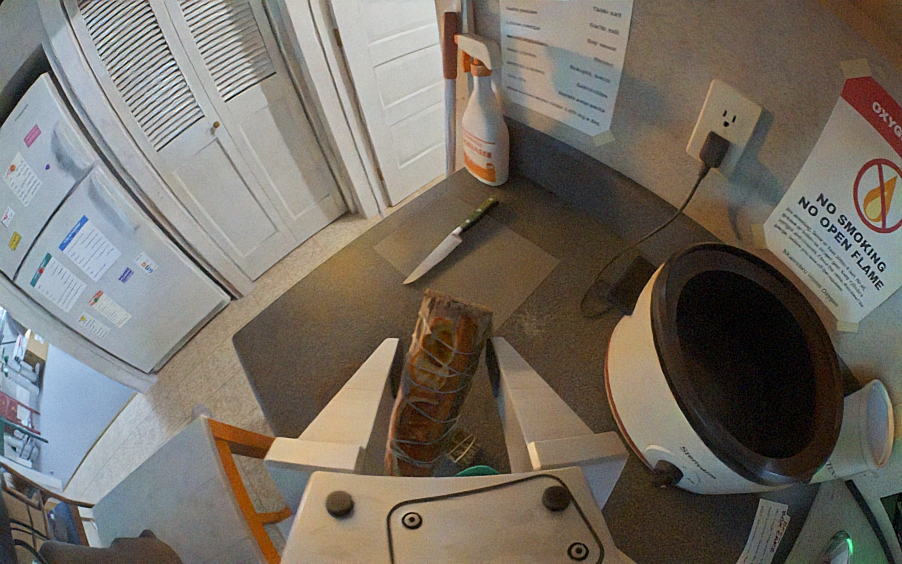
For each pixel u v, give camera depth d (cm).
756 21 14.1
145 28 52.4
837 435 13.8
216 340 152.5
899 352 12.0
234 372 141.3
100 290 89.2
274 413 39.1
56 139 42.8
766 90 18.6
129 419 126.8
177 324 135.3
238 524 28.2
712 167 28.9
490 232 52.3
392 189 179.7
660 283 25.5
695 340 33.6
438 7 43.4
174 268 119.2
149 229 99.2
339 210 187.0
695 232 37.0
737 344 32.2
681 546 24.7
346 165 151.8
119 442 117.8
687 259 27.7
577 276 46.4
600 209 49.7
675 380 21.5
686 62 24.5
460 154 71.6
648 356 24.9
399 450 13.9
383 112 141.4
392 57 123.0
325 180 166.3
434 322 14.2
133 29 48.5
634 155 39.8
